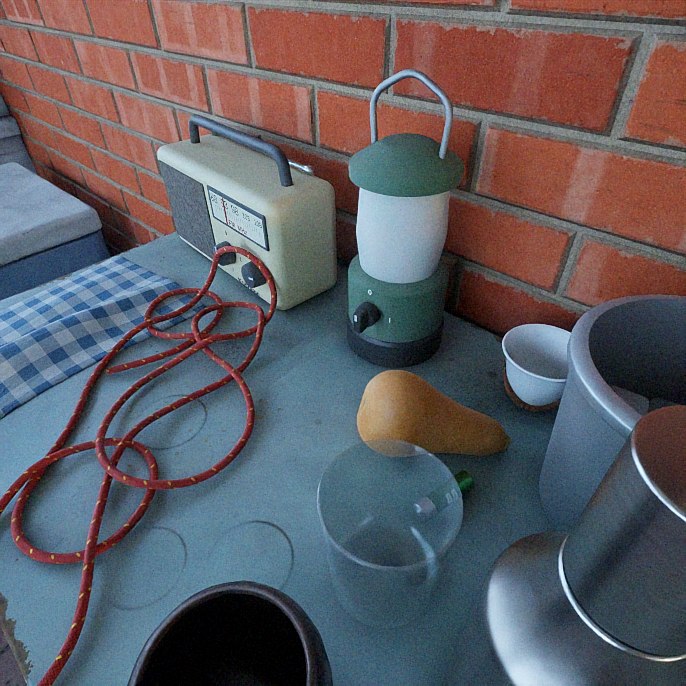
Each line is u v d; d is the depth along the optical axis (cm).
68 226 97.2
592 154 35.4
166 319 51.3
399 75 33.6
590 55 32.6
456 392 43.1
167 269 60.6
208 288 54.1
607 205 36.4
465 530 32.9
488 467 36.9
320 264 51.2
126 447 38.9
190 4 58.3
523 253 43.4
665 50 29.7
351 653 27.3
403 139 36.0
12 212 98.6
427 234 37.5
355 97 48.1
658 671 13.1
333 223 49.7
